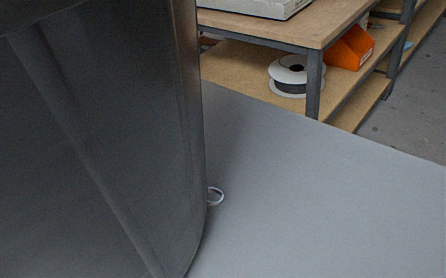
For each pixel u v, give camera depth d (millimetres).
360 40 1224
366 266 258
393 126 1504
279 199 320
